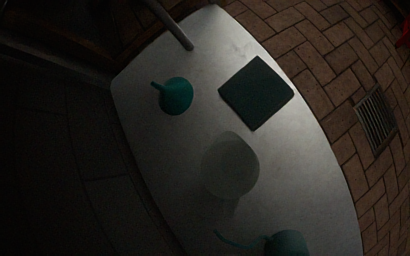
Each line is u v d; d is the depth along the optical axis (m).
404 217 0.269
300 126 0.393
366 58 0.478
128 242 0.367
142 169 0.530
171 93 0.453
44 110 0.328
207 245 0.437
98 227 0.319
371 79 0.470
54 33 0.364
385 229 0.334
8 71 0.195
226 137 0.453
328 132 0.544
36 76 0.320
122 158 0.572
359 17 0.475
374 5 0.407
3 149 0.153
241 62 0.458
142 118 0.547
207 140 0.469
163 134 0.514
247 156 0.431
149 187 0.516
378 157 0.438
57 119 0.369
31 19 0.230
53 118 0.355
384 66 0.430
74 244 0.223
